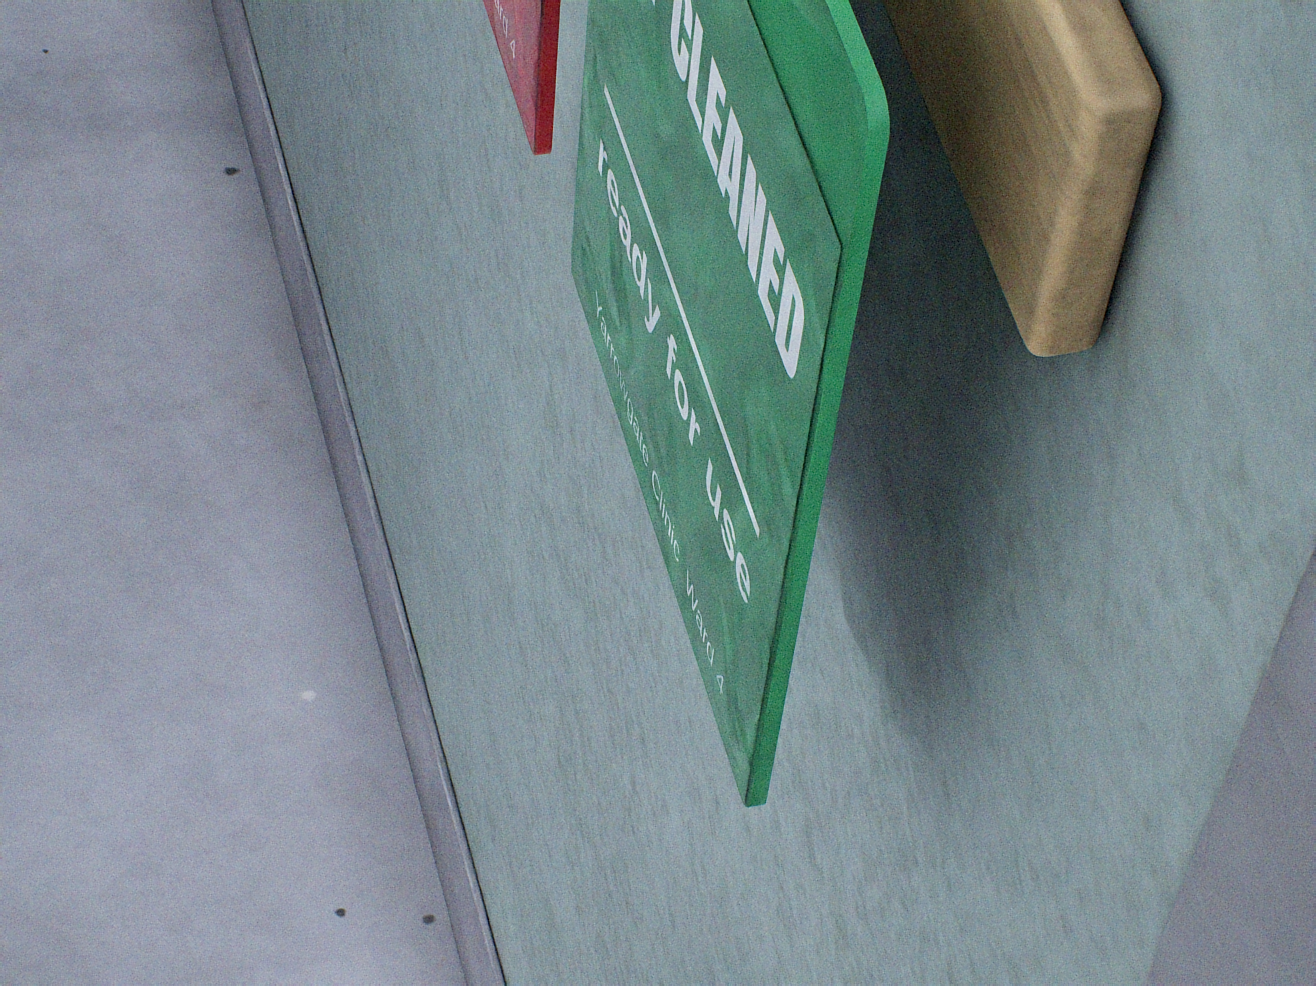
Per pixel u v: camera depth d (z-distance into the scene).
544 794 1.185
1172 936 0.527
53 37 1.824
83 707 1.580
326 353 1.589
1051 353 0.507
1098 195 0.477
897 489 0.645
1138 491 0.509
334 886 1.531
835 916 0.766
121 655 1.598
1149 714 0.523
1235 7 0.437
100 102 1.799
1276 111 0.430
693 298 0.605
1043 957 0.606
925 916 0.685
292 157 1.616
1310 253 0.427
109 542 1.635
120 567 1.626
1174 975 0.530
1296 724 0.458
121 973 1.501
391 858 1.541
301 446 1.673
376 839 1.546
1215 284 0.462
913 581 0.646
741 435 0.588
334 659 1.602
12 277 1.727
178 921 1.517
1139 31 0.472
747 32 0.533
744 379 0.578
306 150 1.550
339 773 1.565
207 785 1.559
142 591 1.619
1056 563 0.555
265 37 1.635
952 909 0.663
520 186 0.998
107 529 1.639
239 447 1.671
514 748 1.239
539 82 0.714
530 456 1.075
